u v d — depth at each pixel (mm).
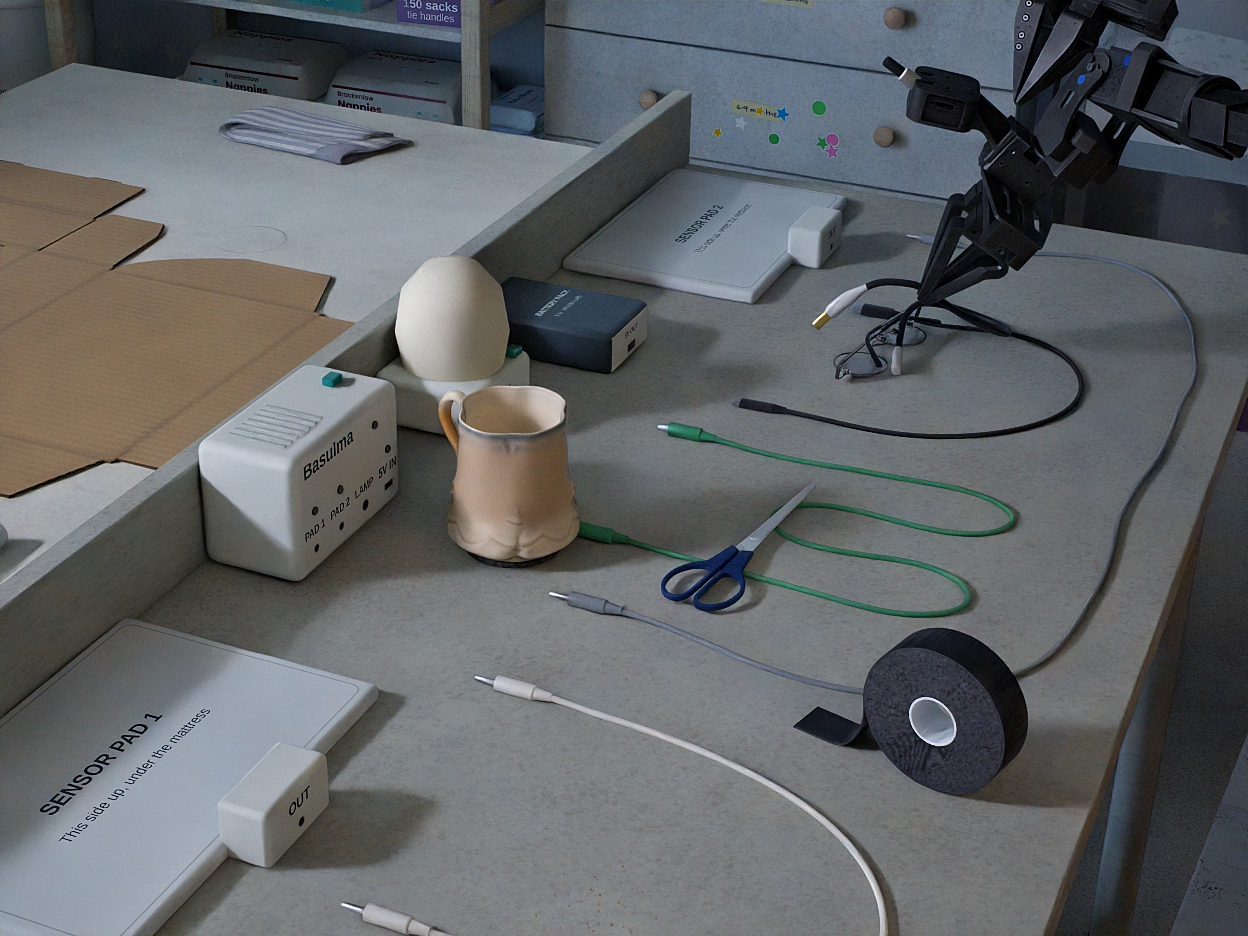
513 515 1242
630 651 1187
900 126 3205
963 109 1426
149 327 1566
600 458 1399
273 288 1638
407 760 1089
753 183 1857
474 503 1249
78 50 3780
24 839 1005
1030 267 1723
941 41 3120
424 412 1411
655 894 997
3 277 1646
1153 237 3547
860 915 986
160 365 1507
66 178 1850
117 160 1904
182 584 1241
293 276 1661
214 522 1241
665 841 1033
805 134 3274
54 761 1062
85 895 970
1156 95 1366
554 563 1273
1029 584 1264
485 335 1394
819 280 1687
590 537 1296
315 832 1033
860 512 1336
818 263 1705
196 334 1557
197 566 1257
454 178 1882
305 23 4040
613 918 980
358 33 4002
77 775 1052
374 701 1131
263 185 1854
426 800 1058
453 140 1976
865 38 3166
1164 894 2148
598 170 1728
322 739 1086
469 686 1151
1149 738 1926
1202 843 2226
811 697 1150
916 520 1333
